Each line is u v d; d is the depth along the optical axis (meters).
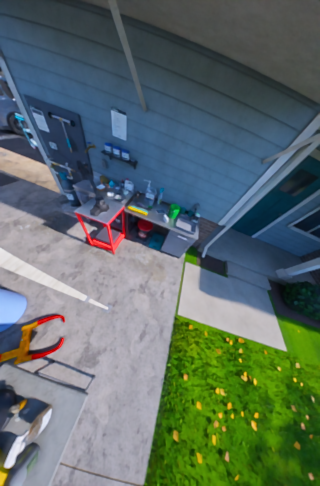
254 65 0.805
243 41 0.639
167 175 1.695
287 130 1.053
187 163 1.505
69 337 1.271
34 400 0.596
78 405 0.631
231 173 1.450
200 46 0.846
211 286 2.211
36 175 2.786
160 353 1.408
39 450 0.499
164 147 1.434
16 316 1.200
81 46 0.985
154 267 2.134
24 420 0.546
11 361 1.042
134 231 2.546
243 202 1.657
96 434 0.930
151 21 0.779
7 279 1.419
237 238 3.245
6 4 0.860
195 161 1.458
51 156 1.931
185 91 1.048
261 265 2.795
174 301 1.853
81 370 1.145
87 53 1.009
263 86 0.911
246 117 1.067
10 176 2.523
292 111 0.960
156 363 1.340
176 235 1.846
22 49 1.070
